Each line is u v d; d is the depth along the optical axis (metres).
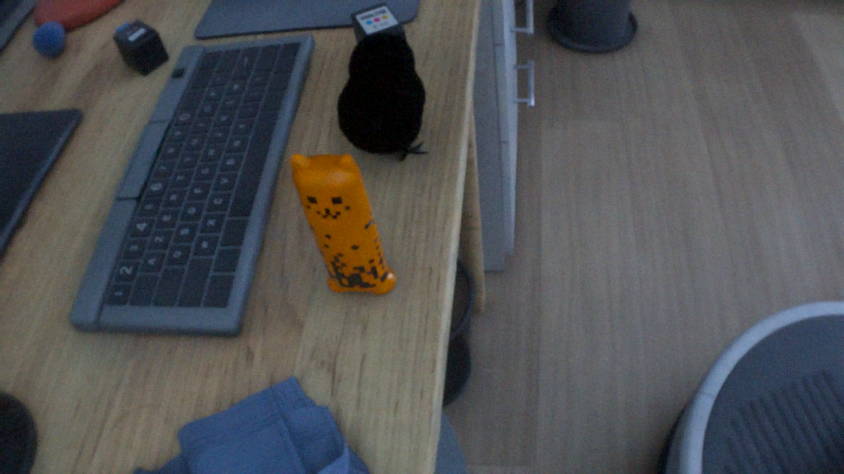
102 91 0.584
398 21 0.519
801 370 0.818
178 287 0.410
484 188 1.114
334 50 0.566
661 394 1.098
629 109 1.529
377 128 0.419
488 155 1.052
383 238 0.434
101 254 0.433
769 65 1.581
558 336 1.195
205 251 0.425
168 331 0.398
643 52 1.654
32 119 0.554
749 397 0.809
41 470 0.353
